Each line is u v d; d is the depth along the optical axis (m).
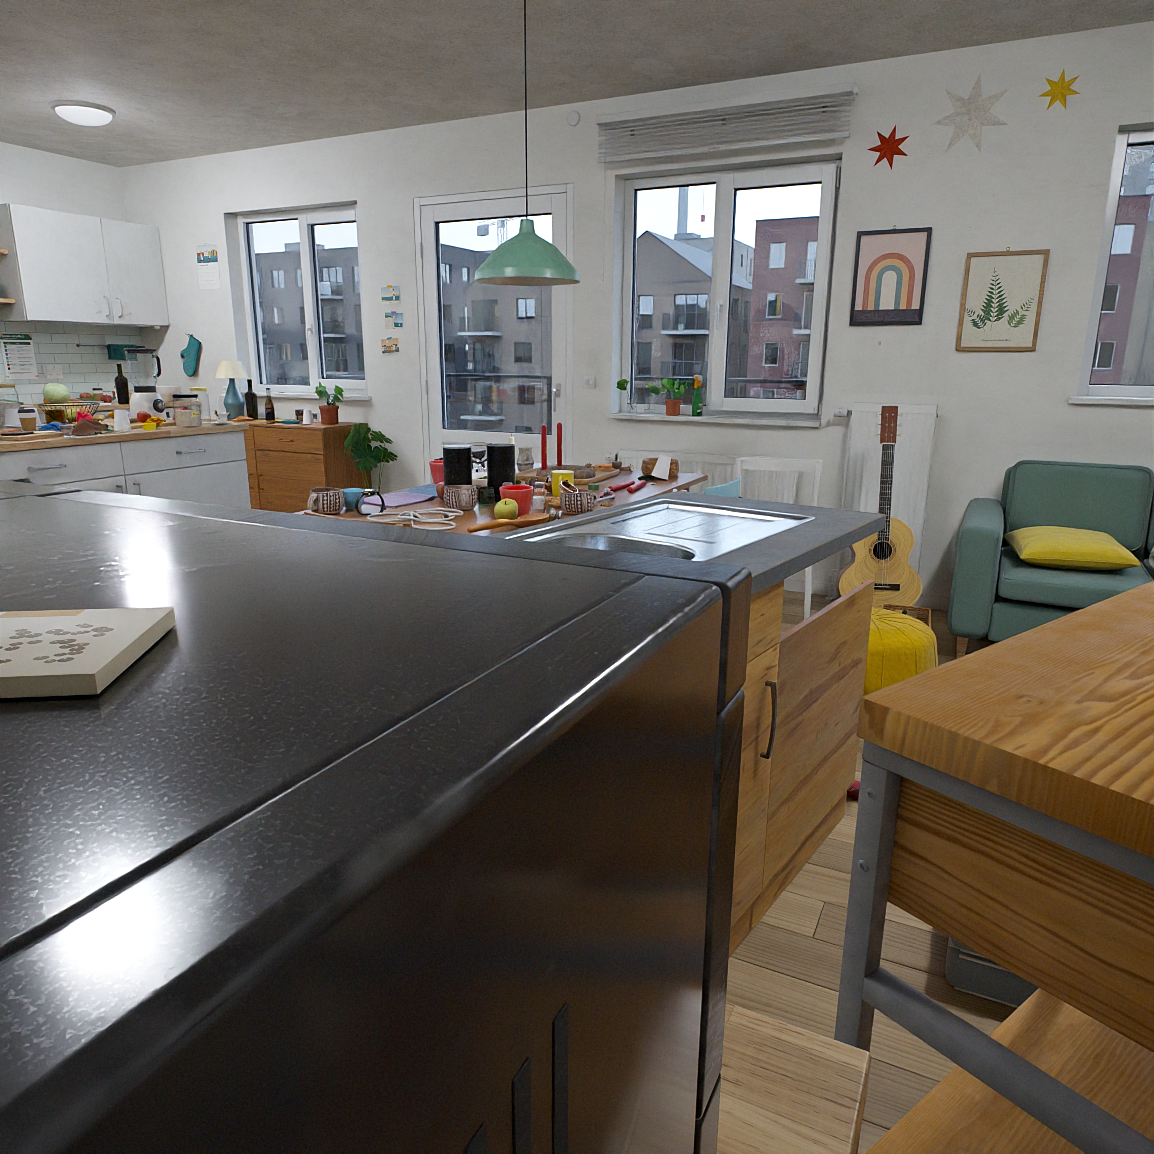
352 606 0.221
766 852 1.790
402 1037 0.121
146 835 0.115
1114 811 0.502
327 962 0.104
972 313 3.872
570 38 3.590
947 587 4.204
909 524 4.115
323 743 0.143
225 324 6.005
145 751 0.139
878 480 4.134
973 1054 0.619
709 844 0.266
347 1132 0.112
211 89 4.311
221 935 0.095
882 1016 1.608
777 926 1.862
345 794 0.126
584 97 4.400
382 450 5.514
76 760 0.136
